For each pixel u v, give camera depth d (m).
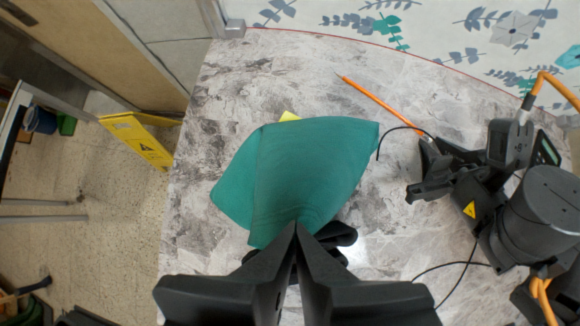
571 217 0.069
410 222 0.275
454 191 0.197
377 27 0.279
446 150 0.256
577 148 0.532
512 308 0.236
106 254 1.153
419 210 0.277
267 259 0.079
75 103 1.263
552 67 0.194
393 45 0.309
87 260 1.145
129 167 1.249
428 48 0.287
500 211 0.139
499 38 0.203
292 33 0.328
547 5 0.124
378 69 0.313
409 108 0.302
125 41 0.525
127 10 0.394
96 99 1.359
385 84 0.309
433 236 0.270
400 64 0.315
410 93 0.306
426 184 0.209
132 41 0.524
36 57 0.831
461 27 0.218
